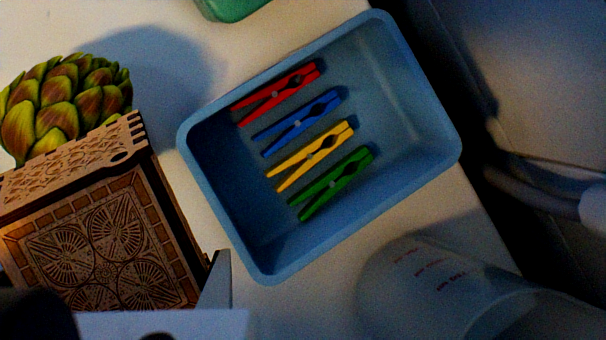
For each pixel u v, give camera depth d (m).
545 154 0.569
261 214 0.526
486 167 0.593
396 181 0.515
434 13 0.616
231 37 0.536
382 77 0.552
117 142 0.223
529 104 0.551
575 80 0.480
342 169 0.529
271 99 0.523
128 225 0.213
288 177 0.522
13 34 0.505
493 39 0.549
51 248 0.208
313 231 0.507
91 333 0.127
